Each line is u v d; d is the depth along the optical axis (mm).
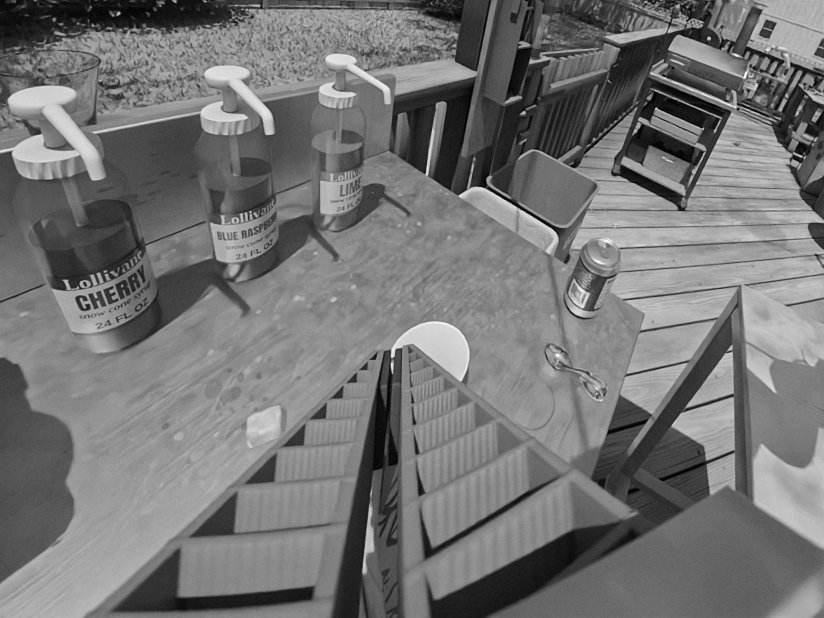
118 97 2550
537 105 1539
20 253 312
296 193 577
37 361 282
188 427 289
